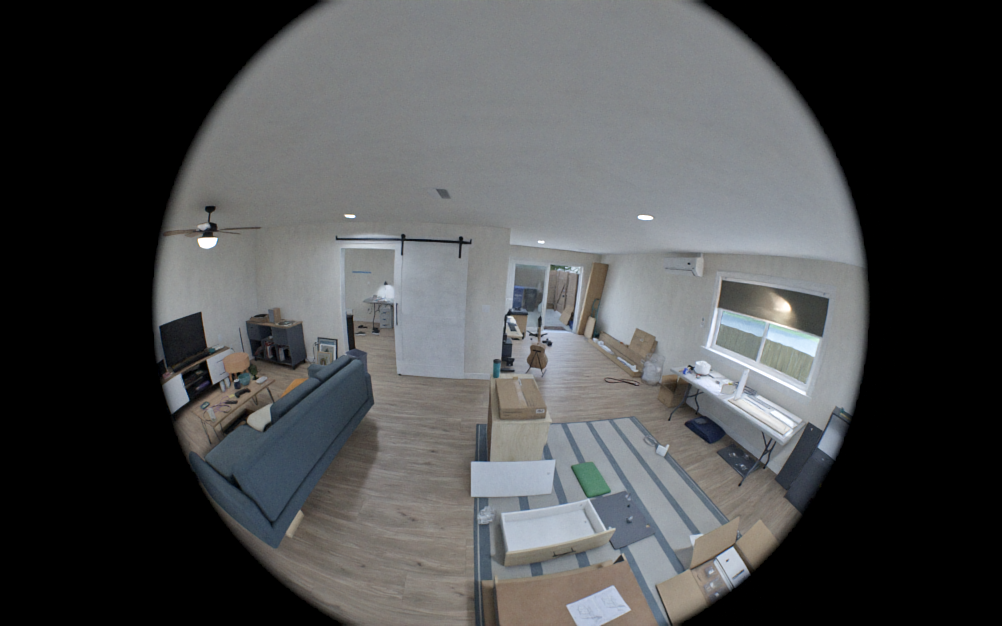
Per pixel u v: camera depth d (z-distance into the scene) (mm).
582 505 1511
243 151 564
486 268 3484
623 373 4321
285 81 310
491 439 1640
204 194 762
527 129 773
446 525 1334
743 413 1609
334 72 366
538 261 6494
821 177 329
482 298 3561
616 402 3276
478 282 3510
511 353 4840
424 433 2360
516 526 1374
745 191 801
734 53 178
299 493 984
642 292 4694
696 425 2416
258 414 1278
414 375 3616
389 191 1648
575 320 7007
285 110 445
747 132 419
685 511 1328
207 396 1547
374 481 1592
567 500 1640
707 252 2888
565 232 3306
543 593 714
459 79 498
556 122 703
